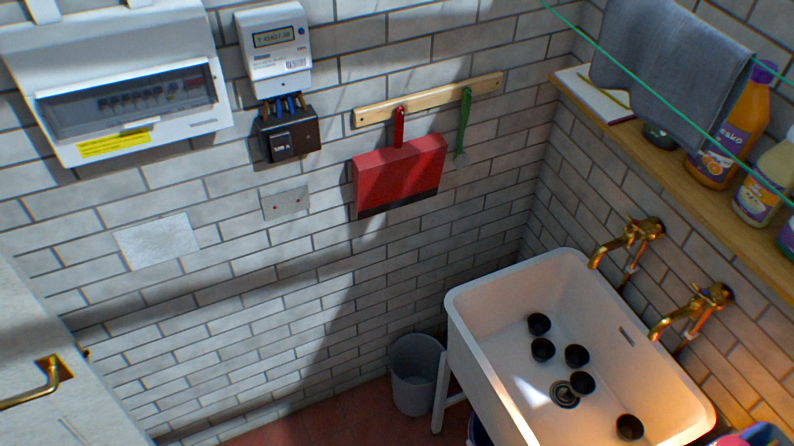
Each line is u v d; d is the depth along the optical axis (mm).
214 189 1347
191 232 1403
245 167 1342
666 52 851
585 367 1778
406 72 1355
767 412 1316
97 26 938
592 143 1586
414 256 1893
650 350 1518
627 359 1616
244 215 1444
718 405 1453
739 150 1063
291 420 2253
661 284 1507
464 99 1451
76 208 1223
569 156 1699
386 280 1919
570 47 1536
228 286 1600
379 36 1255
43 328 1202
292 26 1089
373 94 1357
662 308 1532
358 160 1435
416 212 1737
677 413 1491
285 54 1124
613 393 1719
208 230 1426
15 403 1227
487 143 1660
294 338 1919
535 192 1932
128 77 972
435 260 1964
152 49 977
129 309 1495
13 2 919
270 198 1437
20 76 917
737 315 1309
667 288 1491
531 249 2075
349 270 1792
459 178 1714
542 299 1840
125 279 1419
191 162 1268
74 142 1030
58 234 1248
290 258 1632
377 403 2308
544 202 1900
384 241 1767
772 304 1215
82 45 925
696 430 1361
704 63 810
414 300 2086
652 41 864
